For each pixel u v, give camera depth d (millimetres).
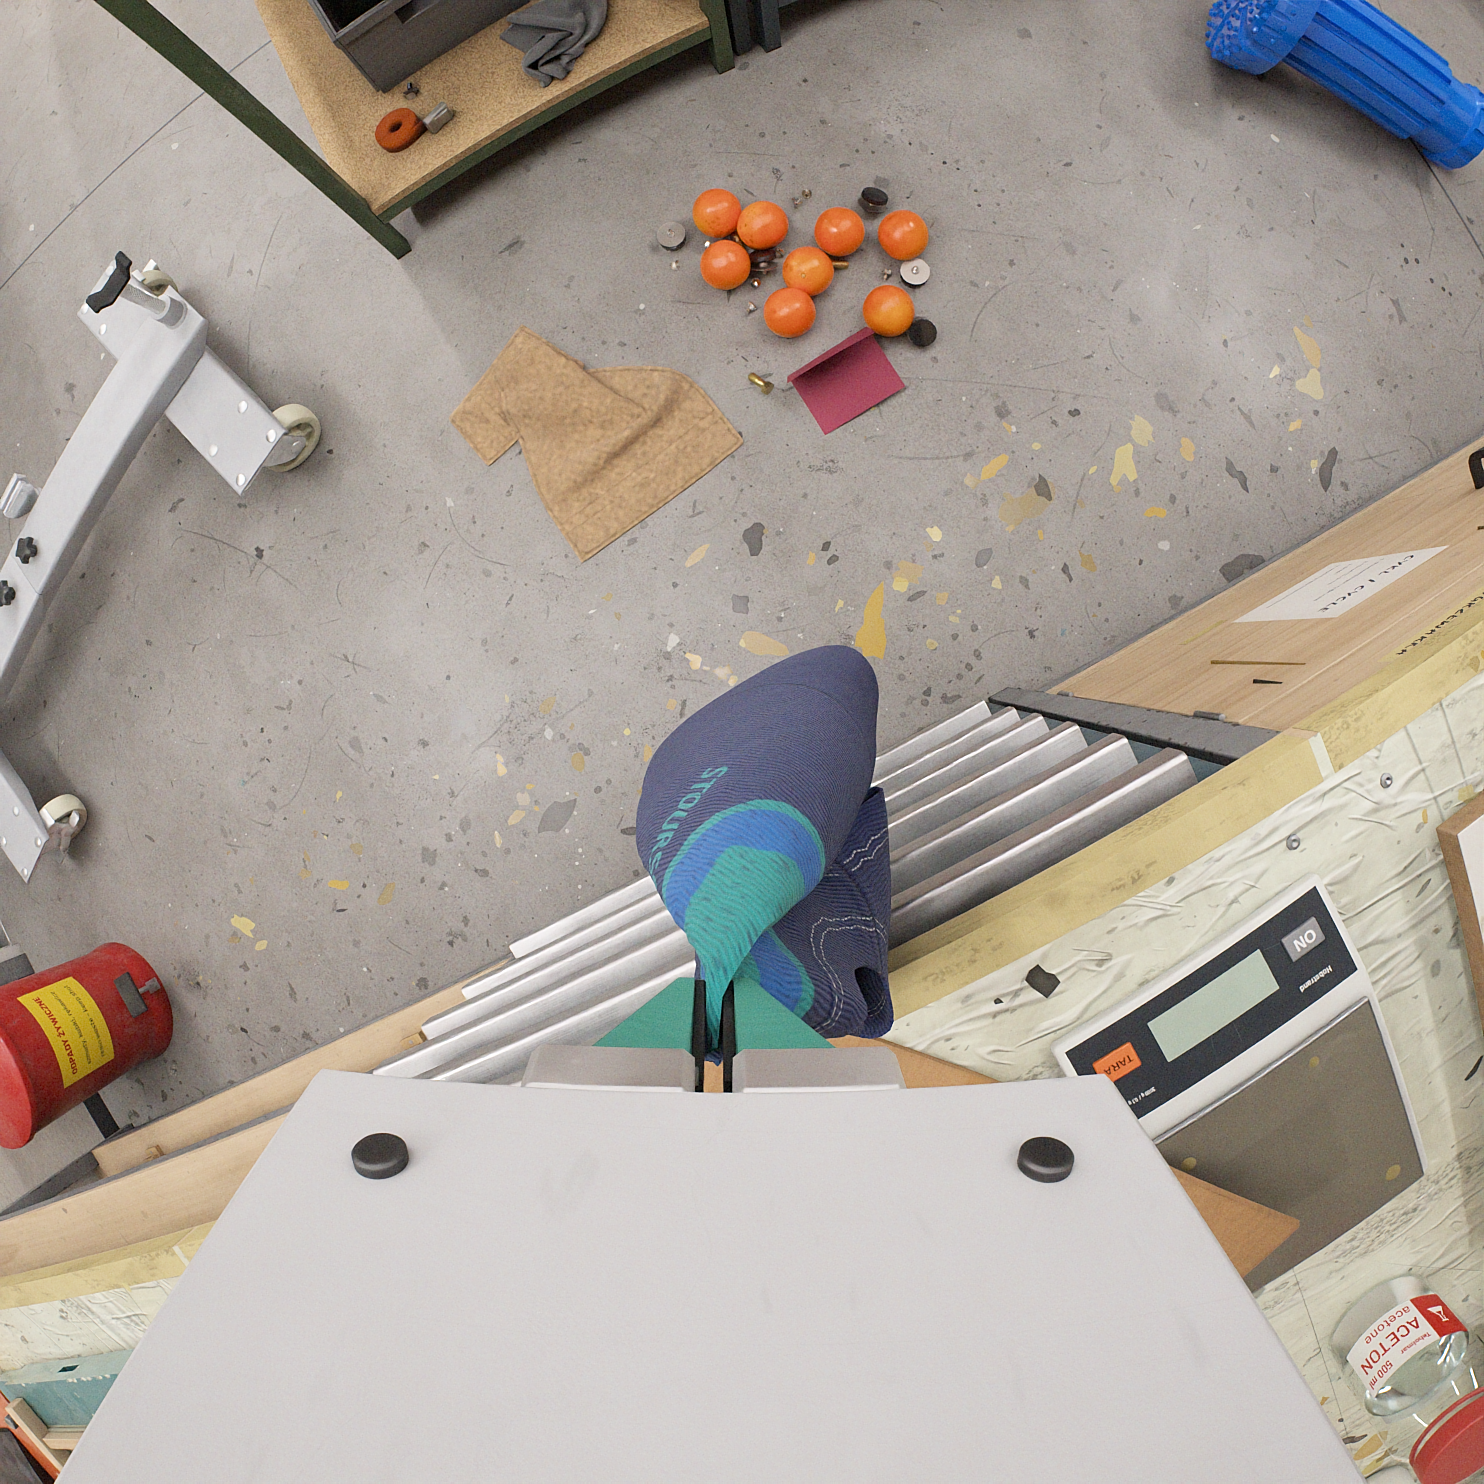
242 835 1358
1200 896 345
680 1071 105
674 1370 55
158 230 1283
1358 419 1096
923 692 1213
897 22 1113
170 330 1086
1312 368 1098
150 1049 1371
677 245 1181
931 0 1101
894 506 1195
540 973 752
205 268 1278
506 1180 77
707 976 149
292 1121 82
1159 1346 54
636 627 1251
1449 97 847
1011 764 591
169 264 1285
